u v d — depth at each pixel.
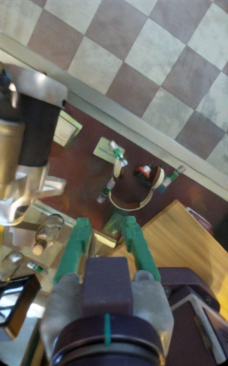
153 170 0.570
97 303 0.094
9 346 1.902
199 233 0.368
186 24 1.062
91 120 0.776
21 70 0.215
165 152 0.366
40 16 1.051
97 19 1.056
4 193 0.218
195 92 1.171
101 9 1.041
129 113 0.324
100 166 0.834
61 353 0.090
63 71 0.304
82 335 0.089
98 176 0.848
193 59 1.116
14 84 0.220
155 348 0.092
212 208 0.895
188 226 0.363
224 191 0.390
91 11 1.044
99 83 1.157
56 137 0.521
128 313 0.097
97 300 0.095
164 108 1.200
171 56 1.112
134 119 0.327
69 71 1.137
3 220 0.278
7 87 0.209
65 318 0.104
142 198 0.879
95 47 1.098
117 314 0.097
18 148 0.205
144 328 0.096
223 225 0.912
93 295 0.097
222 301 0.423
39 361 1.363
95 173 0.844
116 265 0.118
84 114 0.769
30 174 0.267
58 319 0.104
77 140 0.801
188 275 0.368
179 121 1.224
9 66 0.219
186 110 1.203
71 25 1.065
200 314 0.283
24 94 0.227
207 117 1.215
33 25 1.064
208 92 1.171
